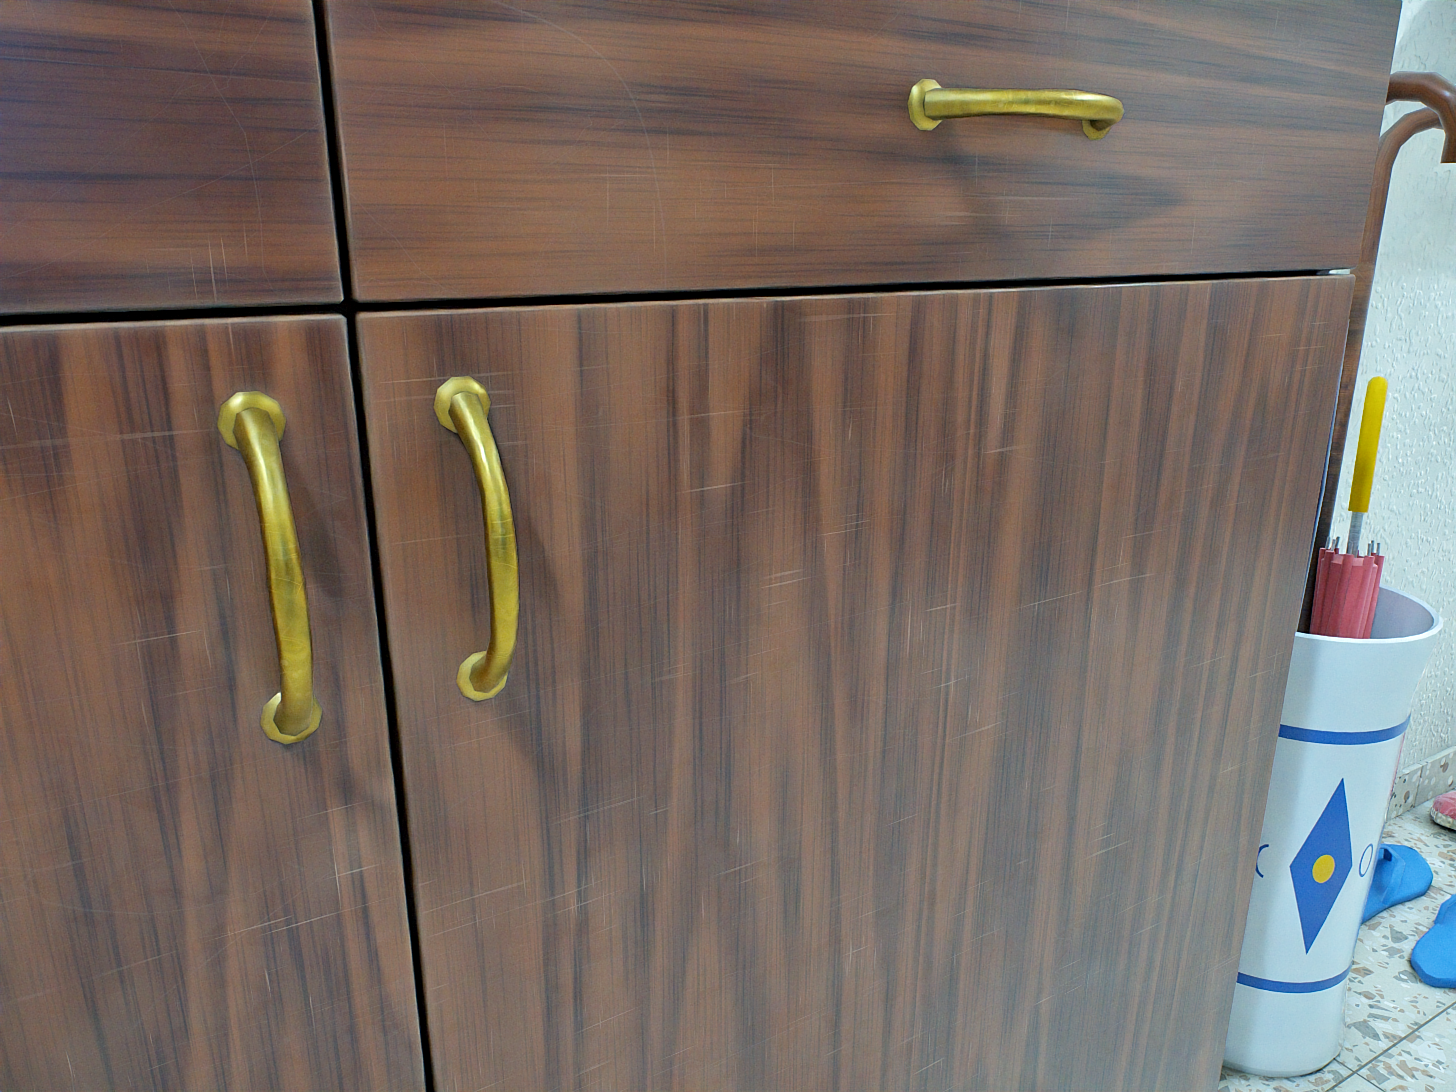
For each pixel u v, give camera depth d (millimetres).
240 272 347
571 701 453
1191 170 568
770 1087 581
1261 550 694
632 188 409
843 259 467
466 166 375
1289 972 1021
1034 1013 695
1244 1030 1049
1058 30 497
